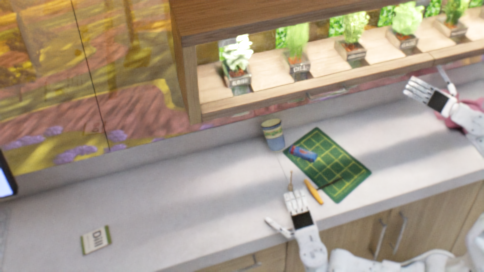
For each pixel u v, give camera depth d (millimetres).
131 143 1636
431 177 1623
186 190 1612
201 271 1479
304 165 1685
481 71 2039
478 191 1781
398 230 1750
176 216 1524
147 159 1700
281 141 1709
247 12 1246
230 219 1508
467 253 1043
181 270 1413
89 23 1322
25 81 1364
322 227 1531
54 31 1302
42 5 1249
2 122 1419
